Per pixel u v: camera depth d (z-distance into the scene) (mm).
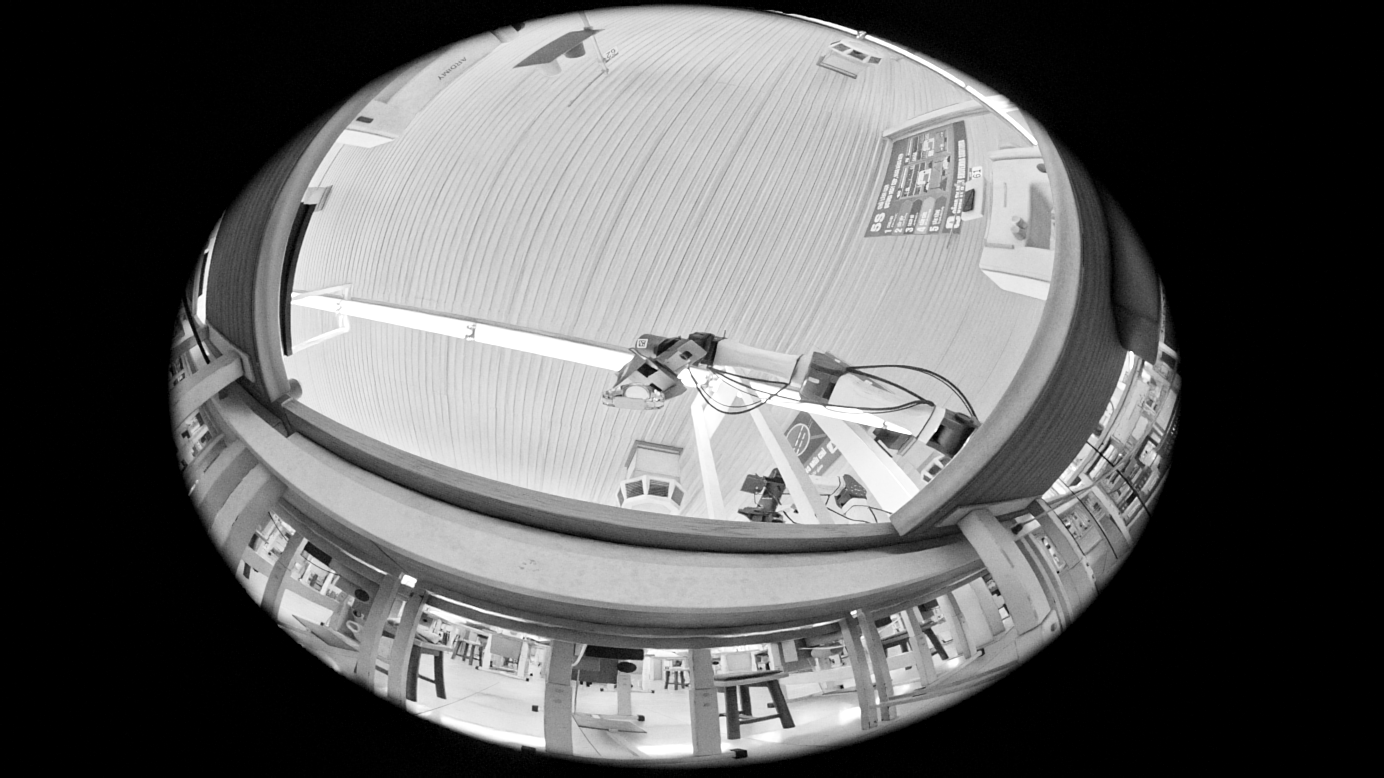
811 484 615
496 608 437
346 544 377
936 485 233
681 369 583
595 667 720
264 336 110
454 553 141
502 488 214
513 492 214
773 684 477
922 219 2234
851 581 190
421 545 134
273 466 98
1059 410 161
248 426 98
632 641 465
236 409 93
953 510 219
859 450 2378
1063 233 80
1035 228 210
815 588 181
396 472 192
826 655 805
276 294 108
